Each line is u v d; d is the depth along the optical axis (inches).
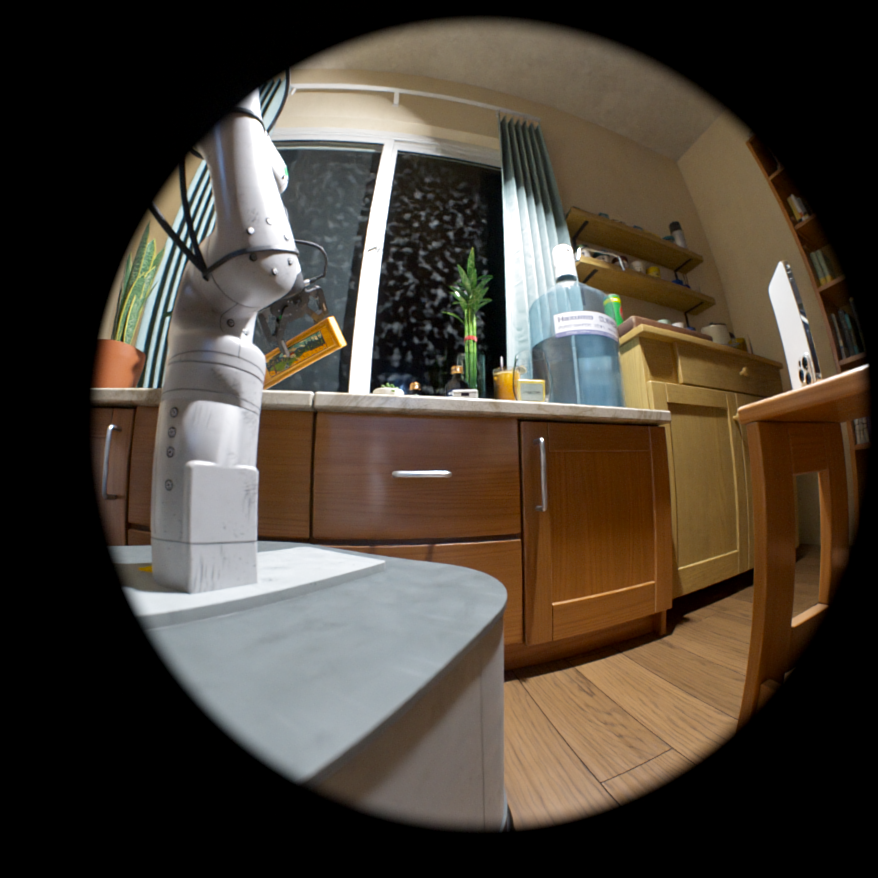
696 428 34.83
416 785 4.38
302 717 3.70
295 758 2.82
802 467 11.08
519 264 46.15
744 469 36.23
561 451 26.37
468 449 24.31
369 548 21.24
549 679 22.03
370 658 5.91
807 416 10.36
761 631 9.60
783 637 9.59
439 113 54.15
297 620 7.40
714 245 68.10
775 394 41.44
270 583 9.06
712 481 34.28
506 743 15.06
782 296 11.02
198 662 4.38
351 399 21.70
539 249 47.31
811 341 9.40
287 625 6.99
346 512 21.27
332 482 21.36
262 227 9.27
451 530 22.94
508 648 24.18
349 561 13.22
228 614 6.90
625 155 67.68
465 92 57.70
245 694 3.90
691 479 33.33
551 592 23.96
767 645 9.45
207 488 7.86
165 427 7.63
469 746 6.44
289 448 20.94
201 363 8.22
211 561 7.61
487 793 6.95
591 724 16.04
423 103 53.77
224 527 8.20
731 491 35.04
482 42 48.27
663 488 28.46
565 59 51.31
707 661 20.39
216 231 8.27
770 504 10.50
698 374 36.28
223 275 8.83
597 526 26.24
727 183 60.59
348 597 9.69
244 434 9.32
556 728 16.10
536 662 24.51
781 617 9.74
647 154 71.22
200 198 35.14
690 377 35.73
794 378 11.29
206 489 7.83
